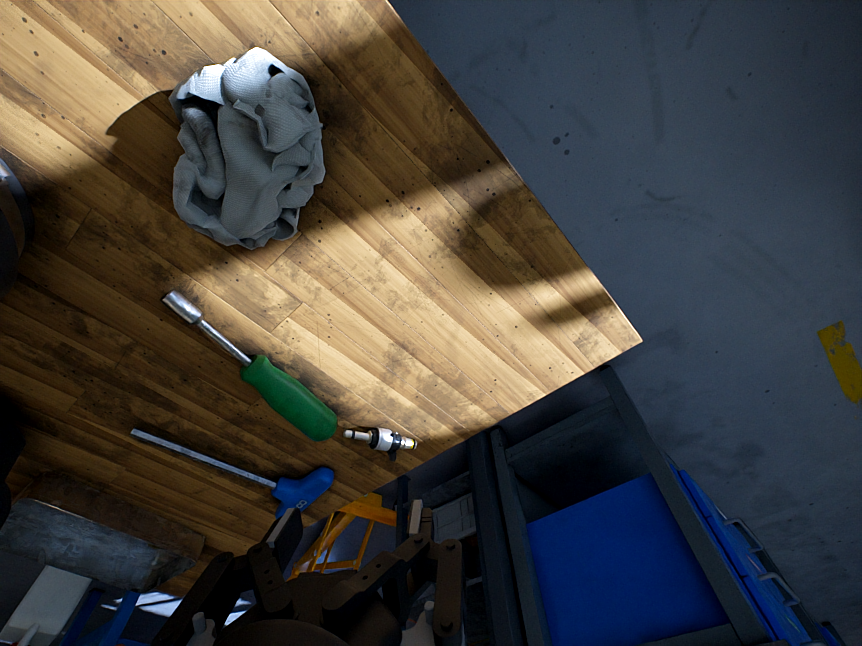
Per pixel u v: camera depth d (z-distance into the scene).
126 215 0.271
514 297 0.311
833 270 1.281
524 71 0.961
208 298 0.310
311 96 0.220
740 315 1.381
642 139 1.051
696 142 1.056
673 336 1.433
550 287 0.306
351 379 0.360
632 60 0.950
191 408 0.382
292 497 0.438
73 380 0.359
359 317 0.321
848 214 1.174
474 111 1.012
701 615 0.961
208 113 0.216
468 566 1.851
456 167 0.254
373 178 0.258
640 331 1.419
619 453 1.514
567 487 1.642
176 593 0.622
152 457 0.425
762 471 1.905
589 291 0.308
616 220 1.180
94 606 2.560
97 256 0.289
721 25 0.913
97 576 0.527
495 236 0.282
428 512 0.258
